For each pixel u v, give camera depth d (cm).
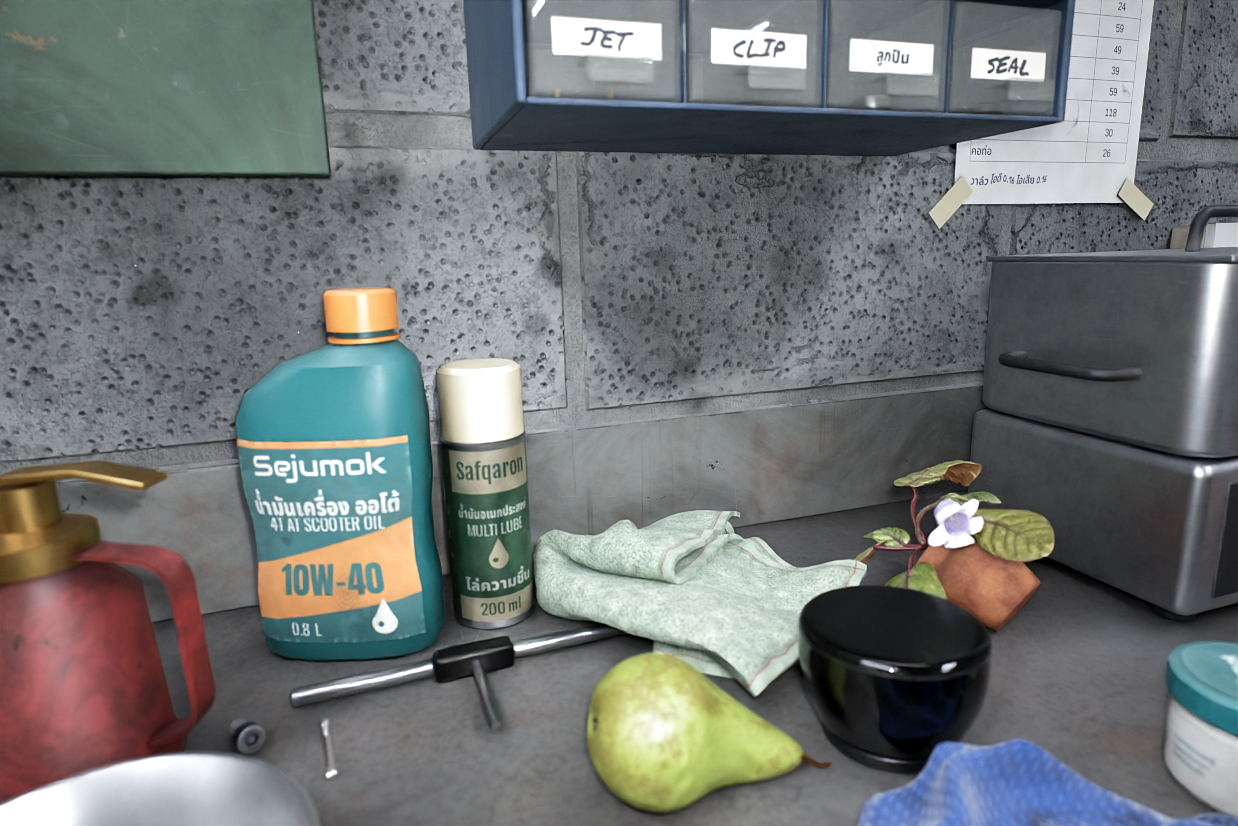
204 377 46.2
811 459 61.6
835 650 31.4
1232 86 70.0
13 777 28.7
